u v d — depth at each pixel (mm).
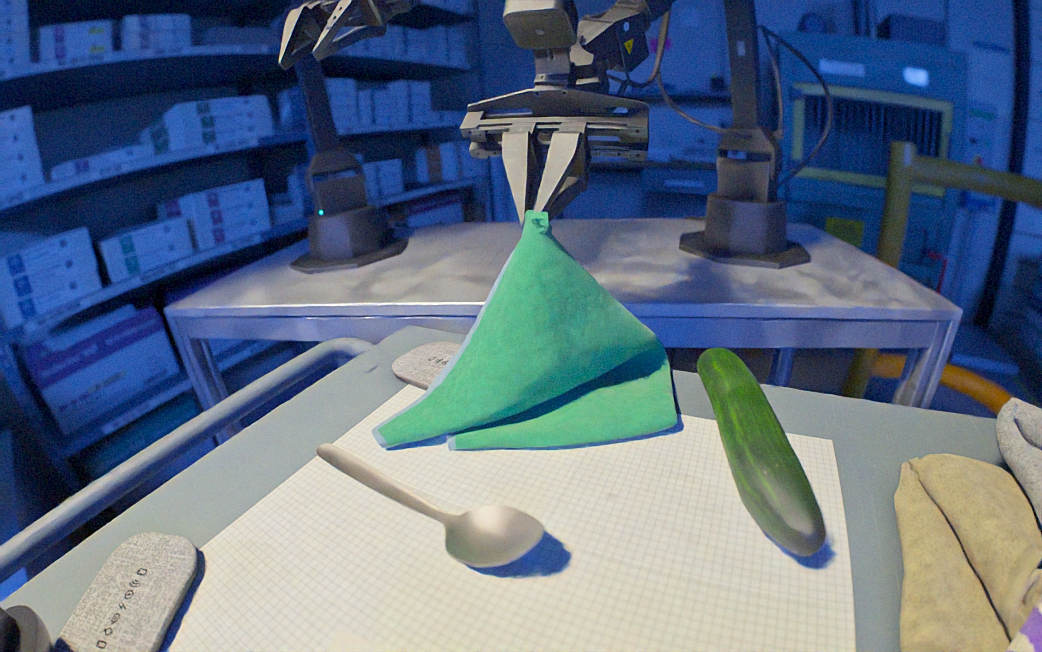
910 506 168
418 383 351
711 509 215
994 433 210
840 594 149
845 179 1631
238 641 150
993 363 1470
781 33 1500
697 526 206
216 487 249
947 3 1317
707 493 226
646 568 187
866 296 419
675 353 2075
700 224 794
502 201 3246
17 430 936
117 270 943
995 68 1316
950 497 144
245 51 1111
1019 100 1263
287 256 802
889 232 955
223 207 1220
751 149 537
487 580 189
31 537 189
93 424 925
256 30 1130
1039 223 1430
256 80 1551
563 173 285
